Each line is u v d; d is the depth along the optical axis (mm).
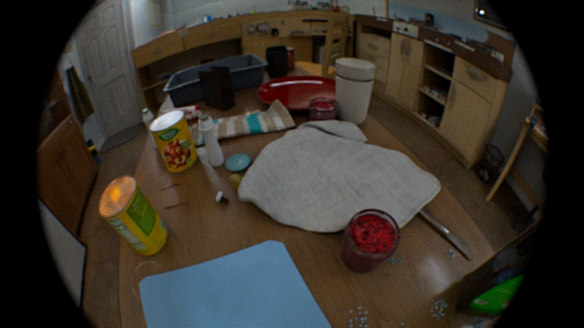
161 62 2068
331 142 392
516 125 953
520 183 980
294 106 536
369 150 377
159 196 330
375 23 1832
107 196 196
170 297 192
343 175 339
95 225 1030
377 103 2257
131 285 193
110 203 187
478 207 1059
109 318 525
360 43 2270
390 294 198
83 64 1254
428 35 1255
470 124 1198
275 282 221
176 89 576
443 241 239
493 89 841
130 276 204
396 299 191
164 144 332
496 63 704
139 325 147
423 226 265
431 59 1498
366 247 205
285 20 1944
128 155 1716
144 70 1884
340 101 443
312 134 394
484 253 198
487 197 1075
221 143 444
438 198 301
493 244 795
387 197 311
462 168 1384
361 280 219
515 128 975
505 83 846
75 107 1270
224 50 2331
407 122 1936
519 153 973
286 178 327
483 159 1204
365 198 310
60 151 808
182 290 203
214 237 273
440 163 1447
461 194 1178
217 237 273
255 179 300
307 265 241
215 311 188
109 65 1545
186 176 369
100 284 679
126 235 198
